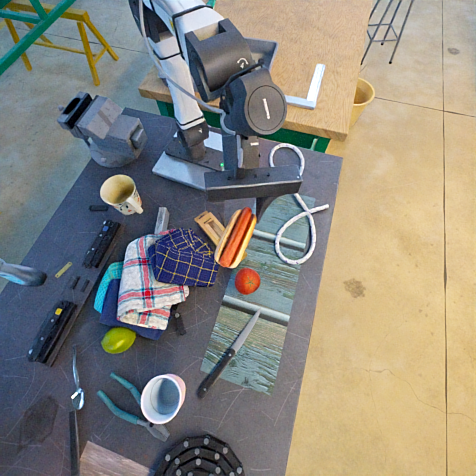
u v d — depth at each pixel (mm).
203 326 620
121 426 543
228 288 653
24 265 692
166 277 601
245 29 1101
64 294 650
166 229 720
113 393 567
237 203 755
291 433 532
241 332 610
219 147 819
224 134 372
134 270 615
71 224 739
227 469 496
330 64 997
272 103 298
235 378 572
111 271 645
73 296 648
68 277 676
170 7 355
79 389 566
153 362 590
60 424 546
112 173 809
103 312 577
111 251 695
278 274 665
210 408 552
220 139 832
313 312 627
